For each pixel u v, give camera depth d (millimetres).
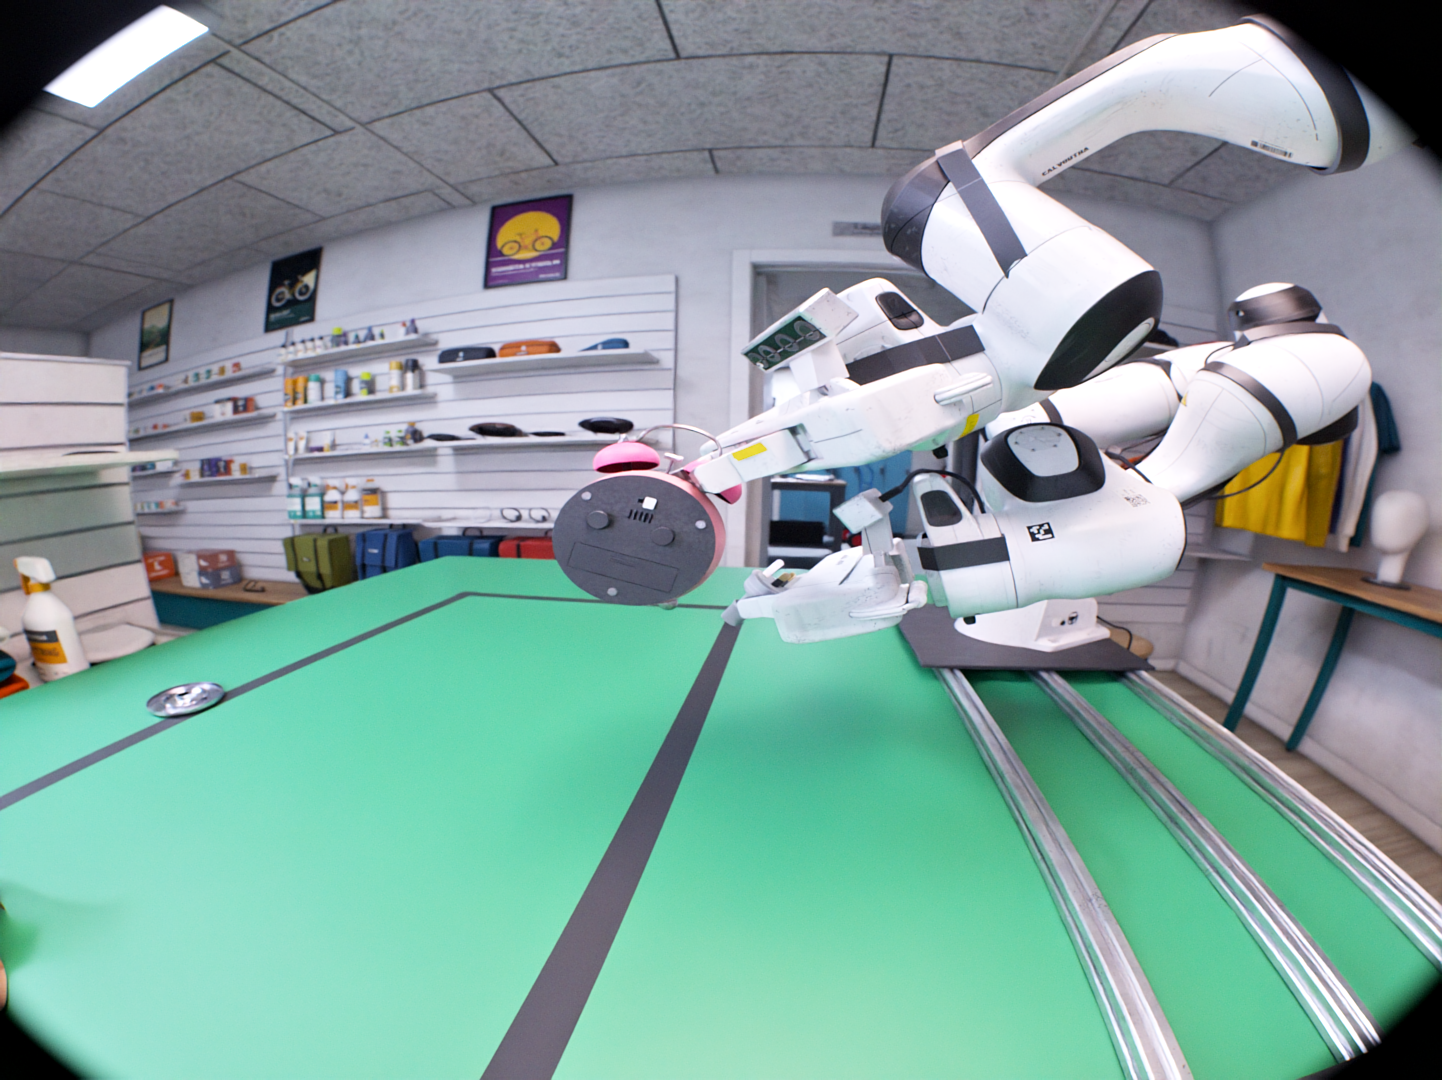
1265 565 1180
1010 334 269
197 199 1356
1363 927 139
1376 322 892
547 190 1902
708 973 208
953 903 250
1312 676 1276
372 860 272
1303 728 1228
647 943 229
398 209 1903
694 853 308
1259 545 1608
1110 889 239
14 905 134
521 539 2151
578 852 304
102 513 755
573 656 666
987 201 217
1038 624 621
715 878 284
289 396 2247
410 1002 170
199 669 537
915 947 219
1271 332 310
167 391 2362
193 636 652
